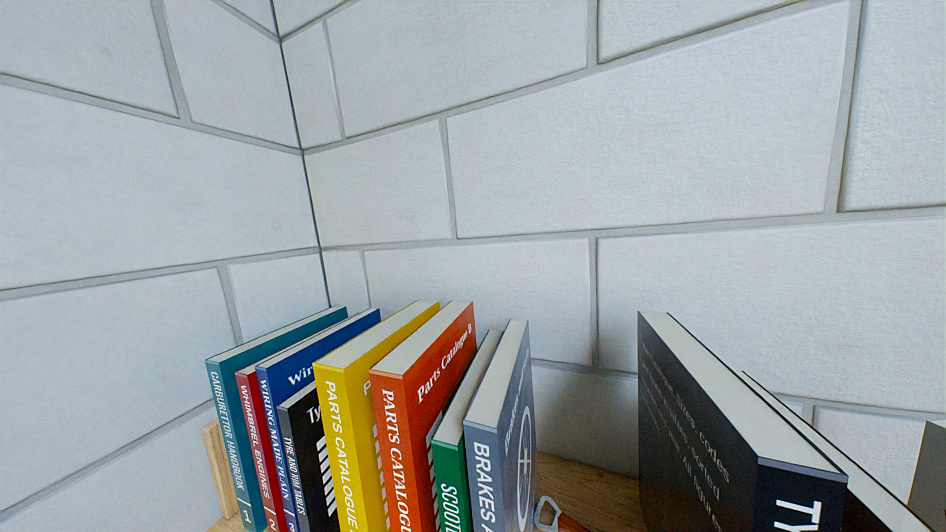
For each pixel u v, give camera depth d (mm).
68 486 280
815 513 122
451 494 202
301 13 480
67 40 290
